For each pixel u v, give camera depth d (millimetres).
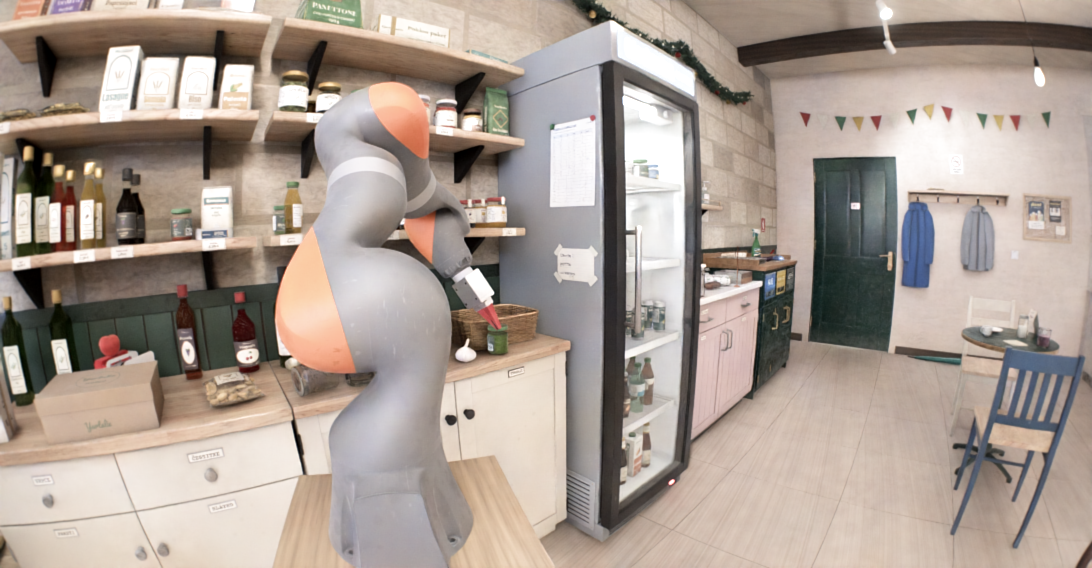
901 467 1683
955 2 1797
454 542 541
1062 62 1685
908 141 3287
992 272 2764
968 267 2925
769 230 4314
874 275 3738
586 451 1489
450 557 517
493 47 1650
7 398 356
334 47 1062
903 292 3506
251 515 738
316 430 870
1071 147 1895
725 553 1365
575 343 1482
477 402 1215
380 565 450
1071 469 1012
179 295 864
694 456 2161
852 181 3806
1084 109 1668
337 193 566
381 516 447
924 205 3183
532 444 1388
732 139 3457
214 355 1007
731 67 3445
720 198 3305
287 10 1039
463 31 1537
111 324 763
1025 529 799
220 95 884
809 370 3397
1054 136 2034
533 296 1620
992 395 2191
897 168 3422
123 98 614
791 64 3765
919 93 3095
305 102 992
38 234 520
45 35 388
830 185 3993
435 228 1035
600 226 1355
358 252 509
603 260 1372
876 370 3192
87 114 525
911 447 1845
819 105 3937
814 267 4235
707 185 3113
